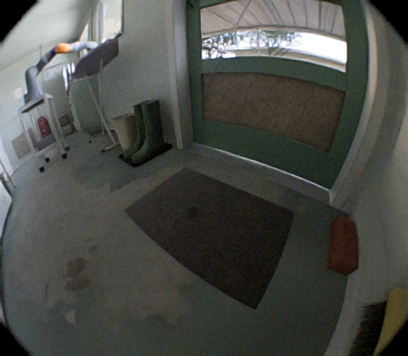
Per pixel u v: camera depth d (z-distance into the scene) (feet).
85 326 0.561
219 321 0.804
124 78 3.209
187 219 1.663
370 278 0.484
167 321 0.799
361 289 0.516
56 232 1.374
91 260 1.171
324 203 1.728
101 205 1.874
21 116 1.641
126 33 2.120
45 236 1.267
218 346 0.620
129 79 3.099
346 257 0.854
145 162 2.840
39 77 3.373
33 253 0.966
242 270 1.150
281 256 1.228
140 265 1.213
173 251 1.336
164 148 3.255
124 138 3.231
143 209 1.794
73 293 0.800
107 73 3.652
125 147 3.417
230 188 2.077
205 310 0.890
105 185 2.272
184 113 2.806
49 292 0.668
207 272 1.158
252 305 0.875
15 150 3.794
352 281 0.697
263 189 2.063
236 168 2.533
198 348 0.609
